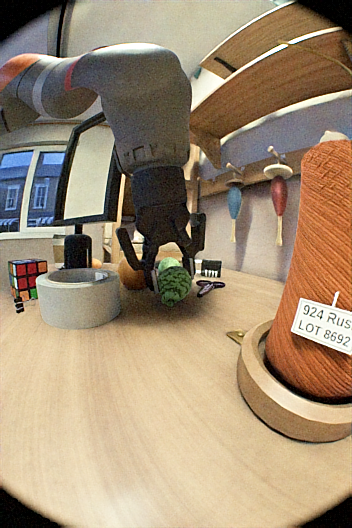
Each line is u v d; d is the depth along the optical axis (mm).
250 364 77
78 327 135
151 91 99
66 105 129
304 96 220
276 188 348
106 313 160
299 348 60
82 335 127
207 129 557
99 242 1743
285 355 67
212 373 99
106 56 59
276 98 284
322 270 57
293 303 73
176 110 136
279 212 363
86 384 74
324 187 55
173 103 128
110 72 74
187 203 886
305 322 58
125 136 144
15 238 1175
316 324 53
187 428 55
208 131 571
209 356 119
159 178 171
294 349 63
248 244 573
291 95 243
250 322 182
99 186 1628
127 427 51
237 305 241
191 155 833
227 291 319
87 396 65
